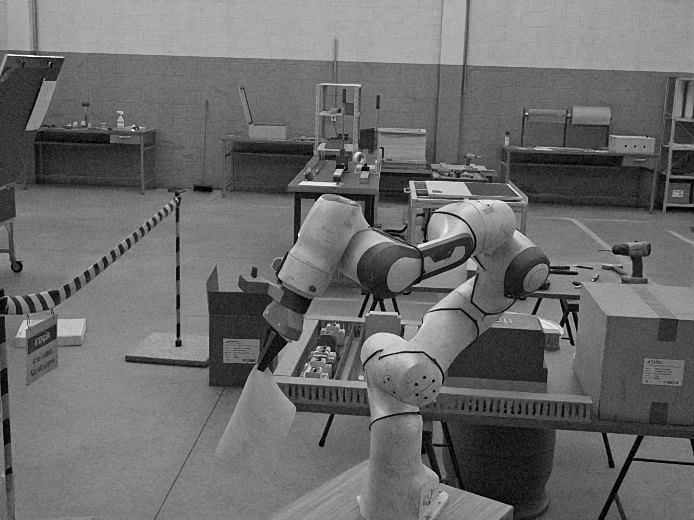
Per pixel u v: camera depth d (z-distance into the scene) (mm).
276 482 3871
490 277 1872
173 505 3639
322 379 2632
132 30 12499
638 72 12282
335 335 3151
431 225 1731
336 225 1543
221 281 7448
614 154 11791
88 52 12593
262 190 12880
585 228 10669
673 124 12404
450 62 12232
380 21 12310
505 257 1818
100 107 12745
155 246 8784
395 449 1875
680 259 9006
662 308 2576
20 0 12342
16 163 7150
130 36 12518
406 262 1548
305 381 2610
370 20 12313
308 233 1551
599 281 4294
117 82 12660
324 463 4073
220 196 12293
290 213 11052
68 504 3619
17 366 5223
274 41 12435
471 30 12275
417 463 1908
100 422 4452
